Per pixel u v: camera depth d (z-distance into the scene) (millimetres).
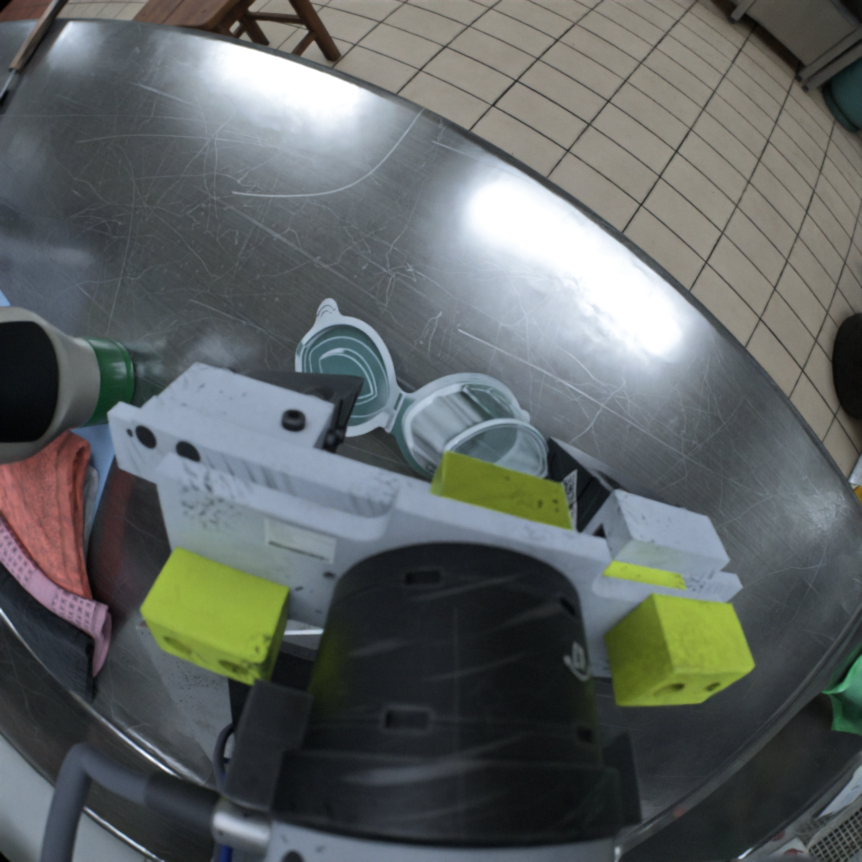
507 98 934
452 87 933
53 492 189
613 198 970
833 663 242
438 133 191
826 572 221
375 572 73
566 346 206
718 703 238
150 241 202
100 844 147
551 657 59
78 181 195
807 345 1000
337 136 192
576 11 862
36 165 191
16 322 121
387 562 74
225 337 210
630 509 112
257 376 116
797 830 305
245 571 86
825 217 927
